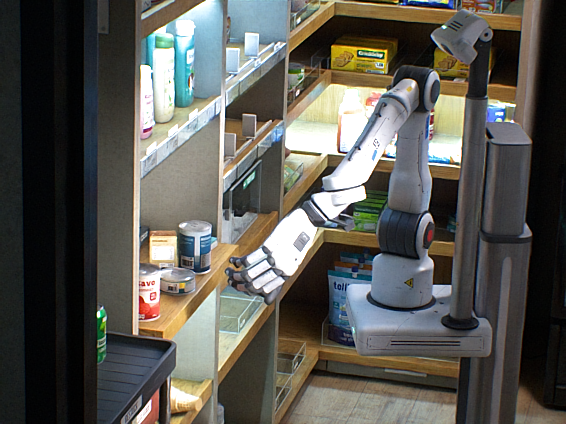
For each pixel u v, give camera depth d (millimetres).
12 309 1742
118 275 3588
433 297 4157
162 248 3933
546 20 5591
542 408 5476
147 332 3654
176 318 3730
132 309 3604
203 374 4328
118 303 3608
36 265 1718
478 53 3780
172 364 3510
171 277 3862
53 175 1682
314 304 6019
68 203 1729
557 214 6024
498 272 4017
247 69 4352
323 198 3679
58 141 1682
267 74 4715
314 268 5977
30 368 1756
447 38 3744
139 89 3477
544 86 5805
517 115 5213
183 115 3943
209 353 4306
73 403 1813
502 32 5554
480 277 4043
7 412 1781
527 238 3998
